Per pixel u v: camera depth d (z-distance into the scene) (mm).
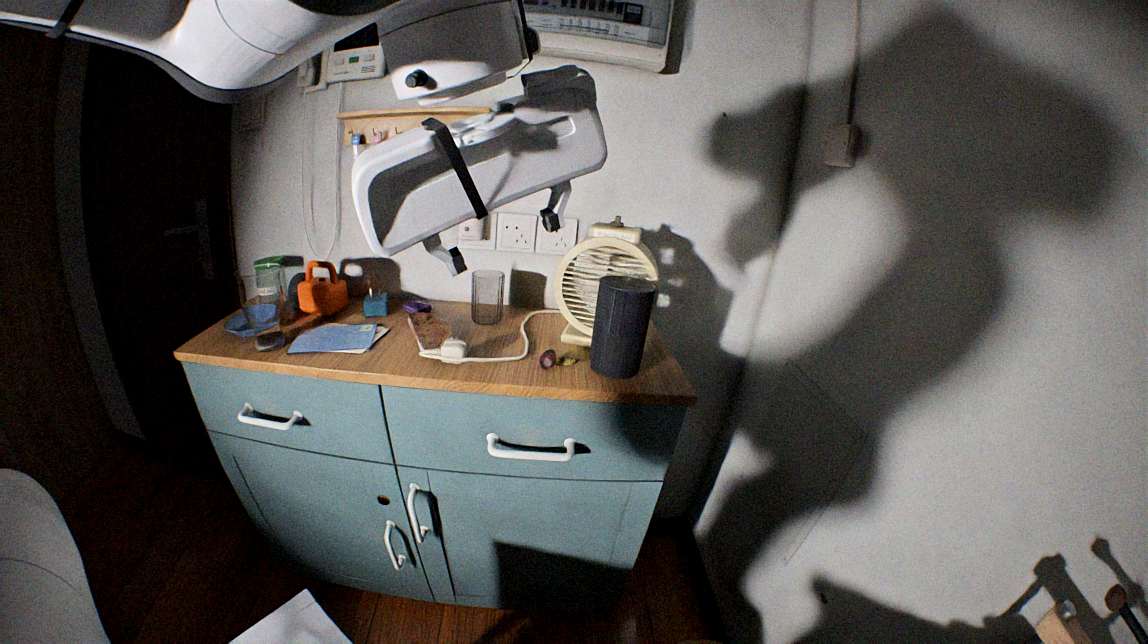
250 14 74
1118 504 104
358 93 620
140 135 497
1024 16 130
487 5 154
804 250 747
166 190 606
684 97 692
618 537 762
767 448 843
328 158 676
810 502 658
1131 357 112
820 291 694
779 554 723
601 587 866
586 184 771
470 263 827
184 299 761
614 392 586
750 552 843
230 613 652
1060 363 209
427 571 791
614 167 758
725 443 1065
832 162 604
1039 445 228
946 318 392
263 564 847
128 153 505
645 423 627
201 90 113
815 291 711
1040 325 238
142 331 773
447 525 721
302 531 725
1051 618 106
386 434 601
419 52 161
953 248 372
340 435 596
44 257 433
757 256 868
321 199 716
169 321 780
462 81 179
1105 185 118
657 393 596
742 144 744
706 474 1165
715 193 794
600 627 938
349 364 551
